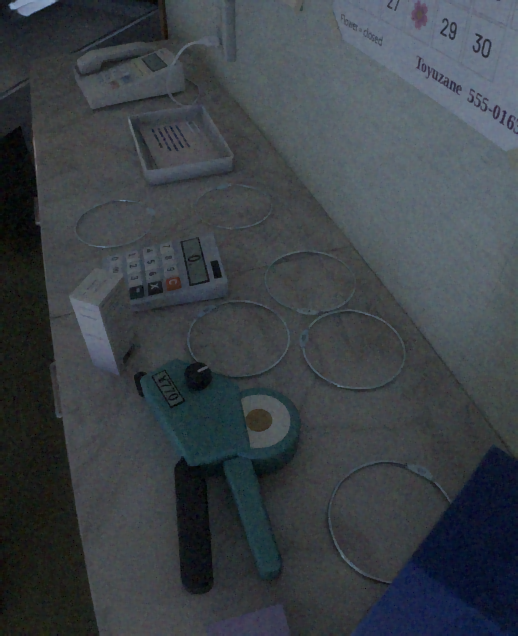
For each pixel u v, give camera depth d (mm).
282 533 450
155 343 607
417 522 455
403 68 510
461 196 484
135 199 816
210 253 679
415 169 544
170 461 500
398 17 492
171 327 624
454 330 551
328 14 617
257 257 715
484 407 530
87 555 434
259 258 714
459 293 527
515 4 352
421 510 463
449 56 441
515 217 423
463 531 195
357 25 566
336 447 511
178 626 394
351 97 629
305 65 724
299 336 614
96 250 727
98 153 924
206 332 619
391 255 640
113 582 418
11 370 1702
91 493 475
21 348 1771
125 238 746
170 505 468
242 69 984
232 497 459
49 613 1172
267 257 715
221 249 727
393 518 458
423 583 189
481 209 462
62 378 570
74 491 477
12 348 1770
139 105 1068
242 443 470
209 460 463
